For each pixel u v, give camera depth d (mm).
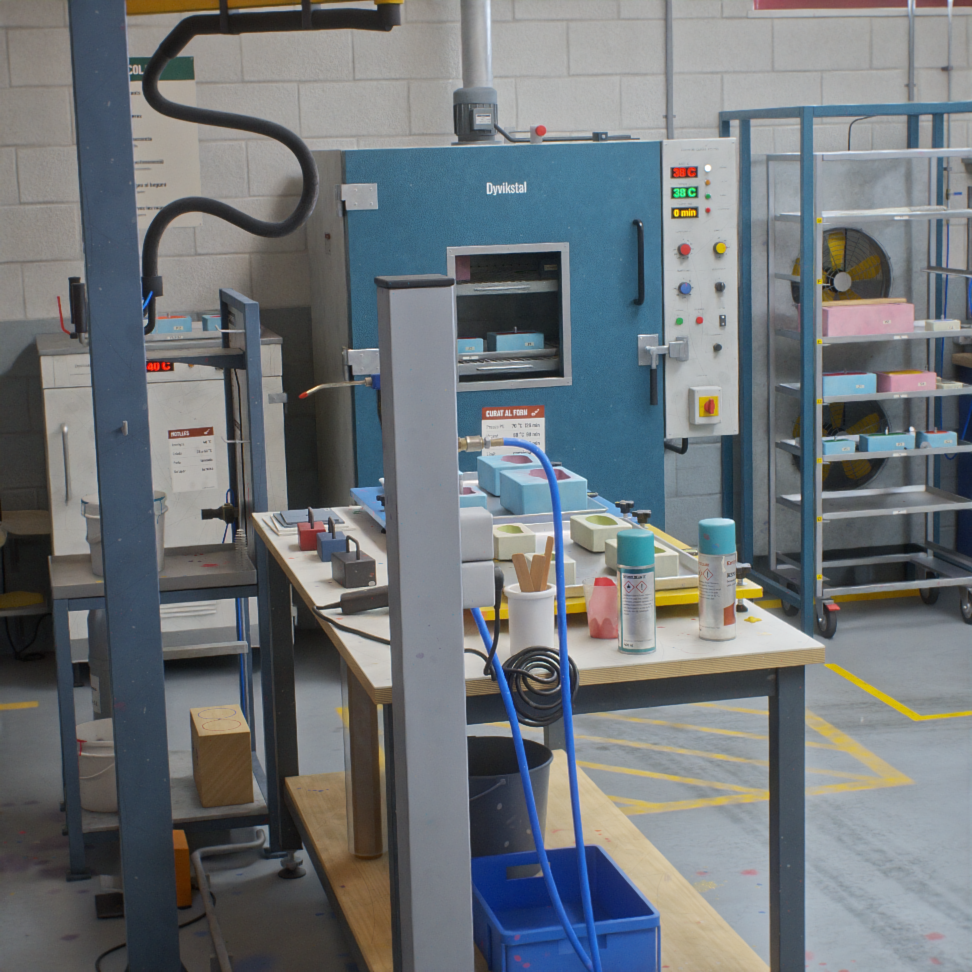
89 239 3665
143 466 3754
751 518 7447
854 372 7083
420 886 3122
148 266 4909
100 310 3690
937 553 7653
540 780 4070
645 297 6490
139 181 6974
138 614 3796
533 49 7235
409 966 3172
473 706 3281
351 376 6353
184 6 4667
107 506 3750
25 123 6857
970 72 7651
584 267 6425
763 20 7423
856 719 6046
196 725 5062
